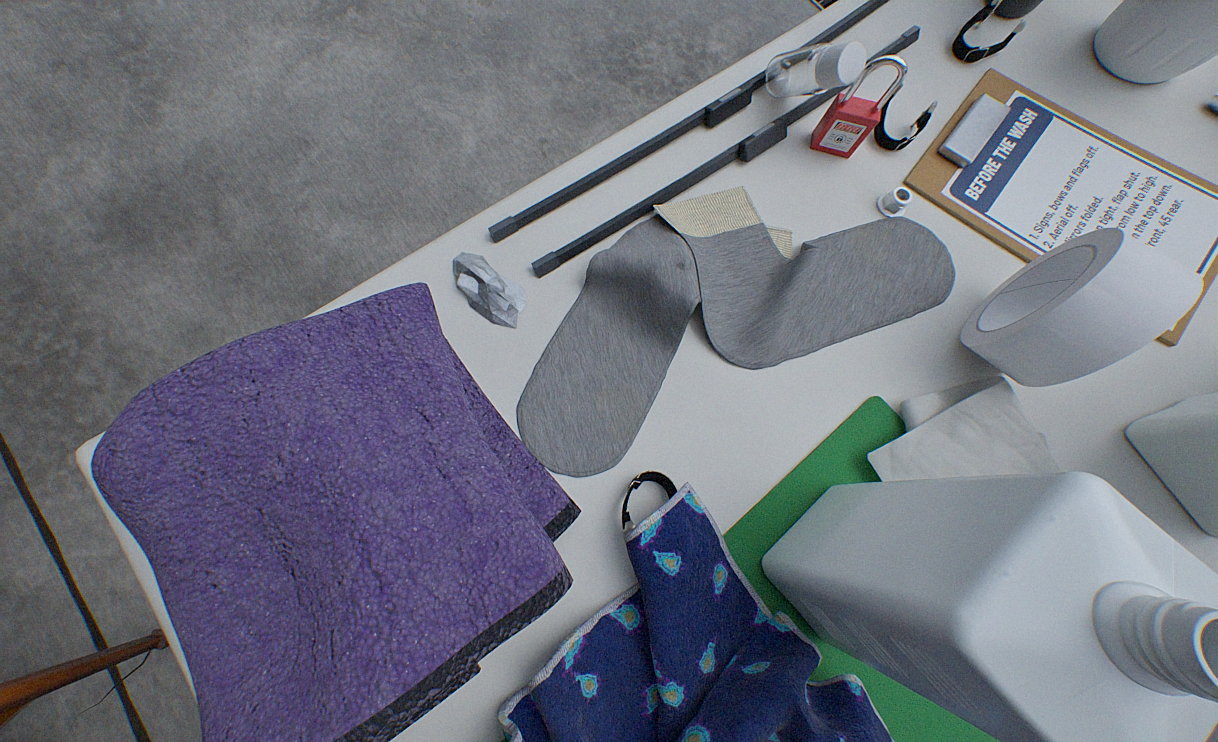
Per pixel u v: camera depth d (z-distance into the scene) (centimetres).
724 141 44.3
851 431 37.1
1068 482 18.7
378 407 30.0
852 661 32.7
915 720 32.0
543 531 30.4
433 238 121.4
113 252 115.5
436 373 32.6
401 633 24.2
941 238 42.8
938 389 38.9
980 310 39.9
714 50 144.0
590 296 38.9
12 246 114.5
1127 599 16.3
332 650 24.2
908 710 32.1
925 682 21.7
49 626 94.6
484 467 30.9
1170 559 17.8
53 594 96.0
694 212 41.6
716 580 32.5
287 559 26.5
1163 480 37.5
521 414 36.2
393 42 137.5
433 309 35.4
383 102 131.8
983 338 36.0
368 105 131.2
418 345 33.1
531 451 35.5
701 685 29.8
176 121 126.2
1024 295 38.8
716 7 148.7
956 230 43.1
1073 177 44.8
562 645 29.8
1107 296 30.3
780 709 26.7
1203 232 43.7
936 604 18.1
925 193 43.6
